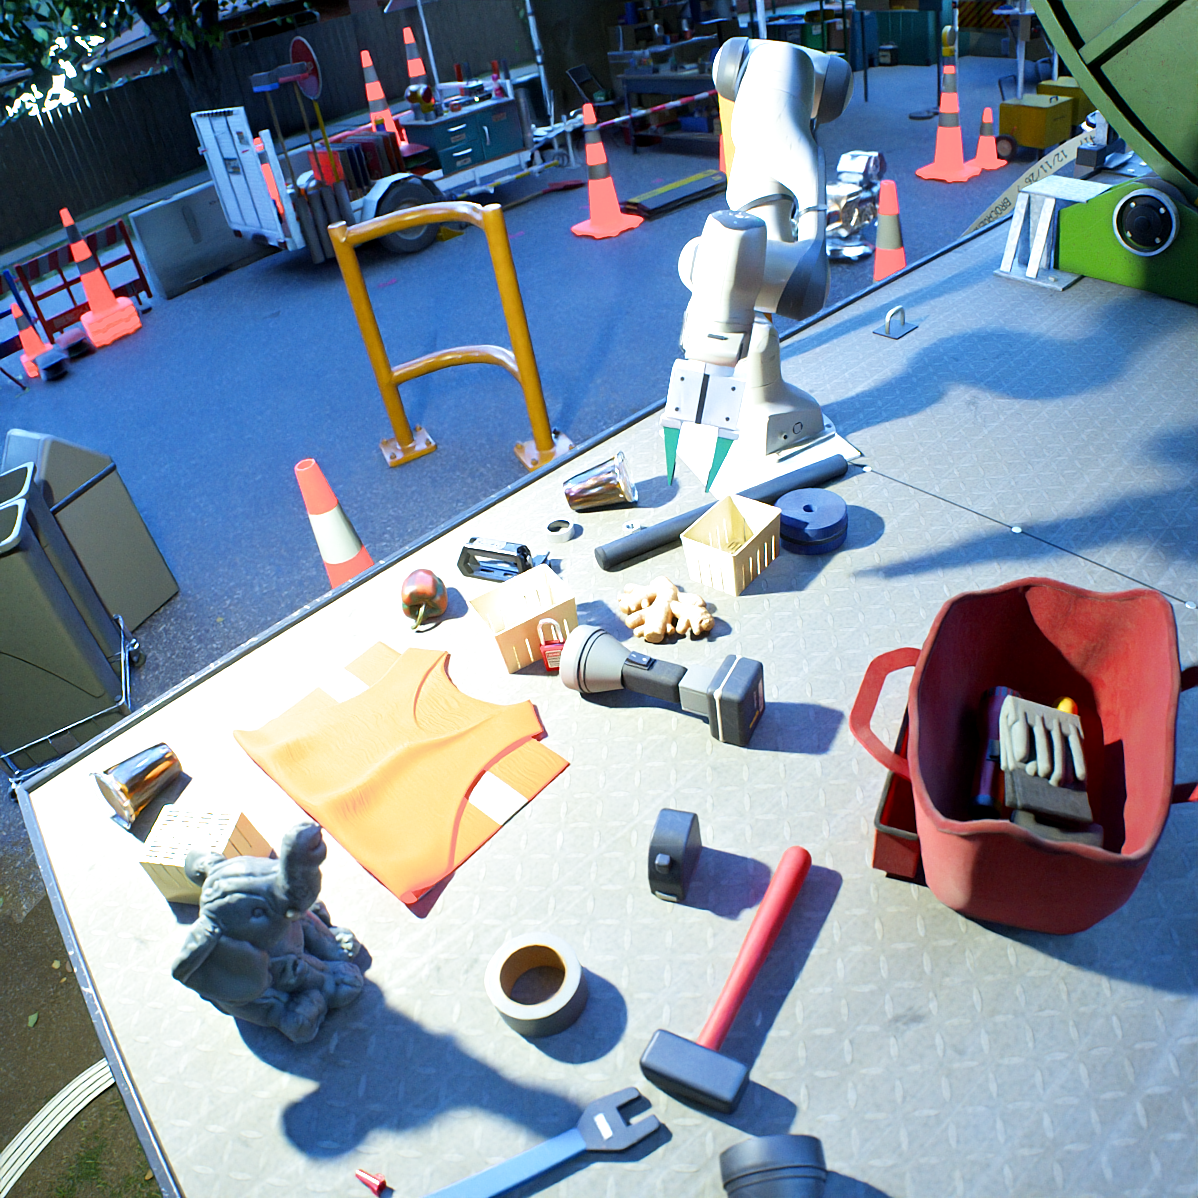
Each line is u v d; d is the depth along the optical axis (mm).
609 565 1432
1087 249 2019
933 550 1351
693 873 977
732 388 1125
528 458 3686
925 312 2028
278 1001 871
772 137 1121
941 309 2031
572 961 874
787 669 1210
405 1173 764
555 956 901
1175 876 860
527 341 3384
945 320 1980
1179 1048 722
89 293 6236
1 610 2257
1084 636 1018
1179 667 835
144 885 1082
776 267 1102
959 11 8960
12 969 2110
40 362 5901
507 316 3313
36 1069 1870
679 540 1476
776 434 1589
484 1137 785
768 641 1258
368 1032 889
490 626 1345
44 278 9235
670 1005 868
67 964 2101
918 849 882
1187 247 1815
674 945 921
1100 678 1034
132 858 1121
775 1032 826
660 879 946
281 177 5729
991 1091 736
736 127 1150
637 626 1305
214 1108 833
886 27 10430
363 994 926
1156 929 820
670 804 1068
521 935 907
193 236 6991
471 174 6718
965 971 835
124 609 3191
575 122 7790
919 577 1308
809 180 1122
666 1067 774
